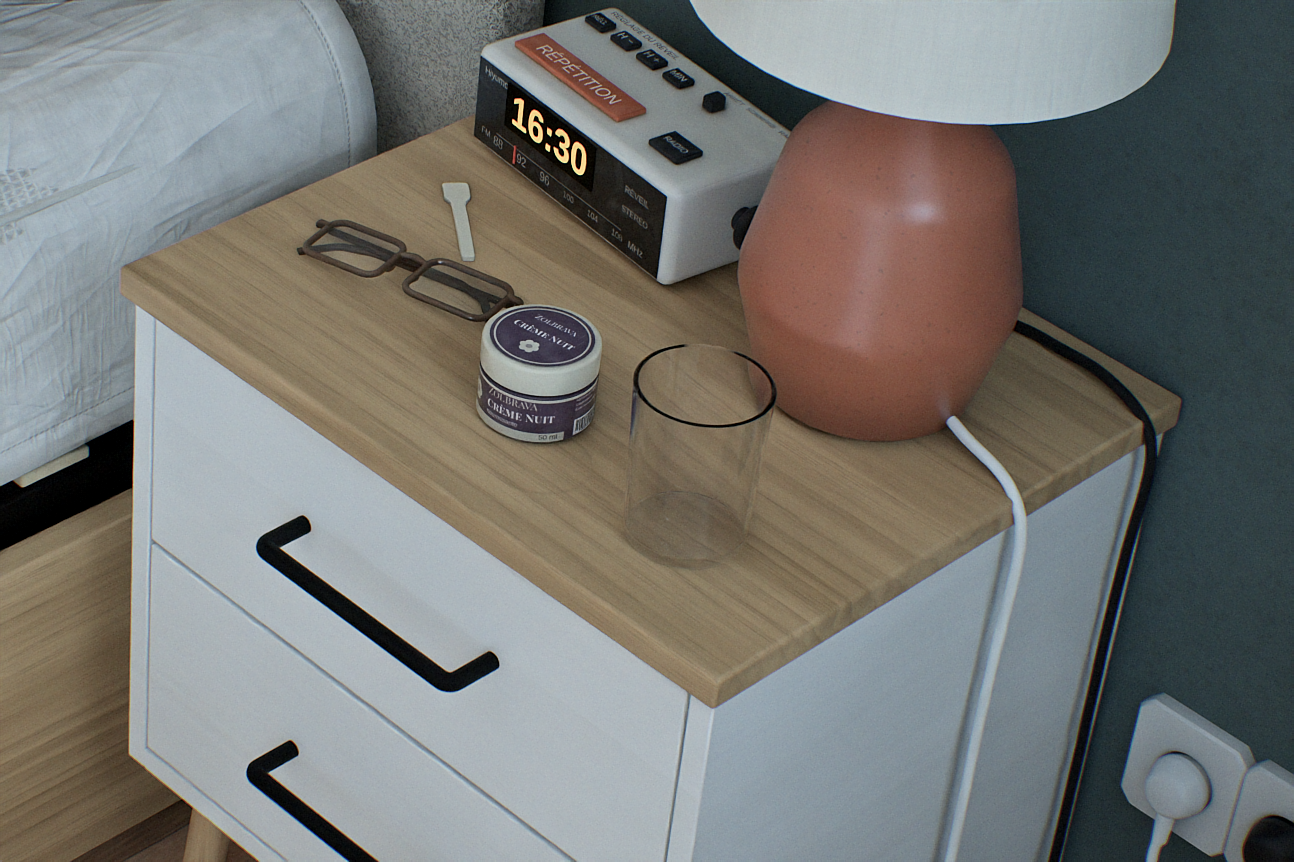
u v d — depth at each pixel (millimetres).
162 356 1914
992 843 1994
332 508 1845
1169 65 1802
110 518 2097
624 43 1998
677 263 1907
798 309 1763
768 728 1718
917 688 1821
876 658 1768
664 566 1714
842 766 1800
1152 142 1830
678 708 1687
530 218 1972
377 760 1906
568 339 1786
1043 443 1828
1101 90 1635
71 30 2064
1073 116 1864
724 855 1751
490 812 1842
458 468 1768
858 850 1865
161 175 2036
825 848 1833
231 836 2056
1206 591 1922
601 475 1773
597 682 1728
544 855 1820
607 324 1889
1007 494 1786
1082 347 1908
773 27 1631
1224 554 1901
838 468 1795
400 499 1795
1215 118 1792
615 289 1918
